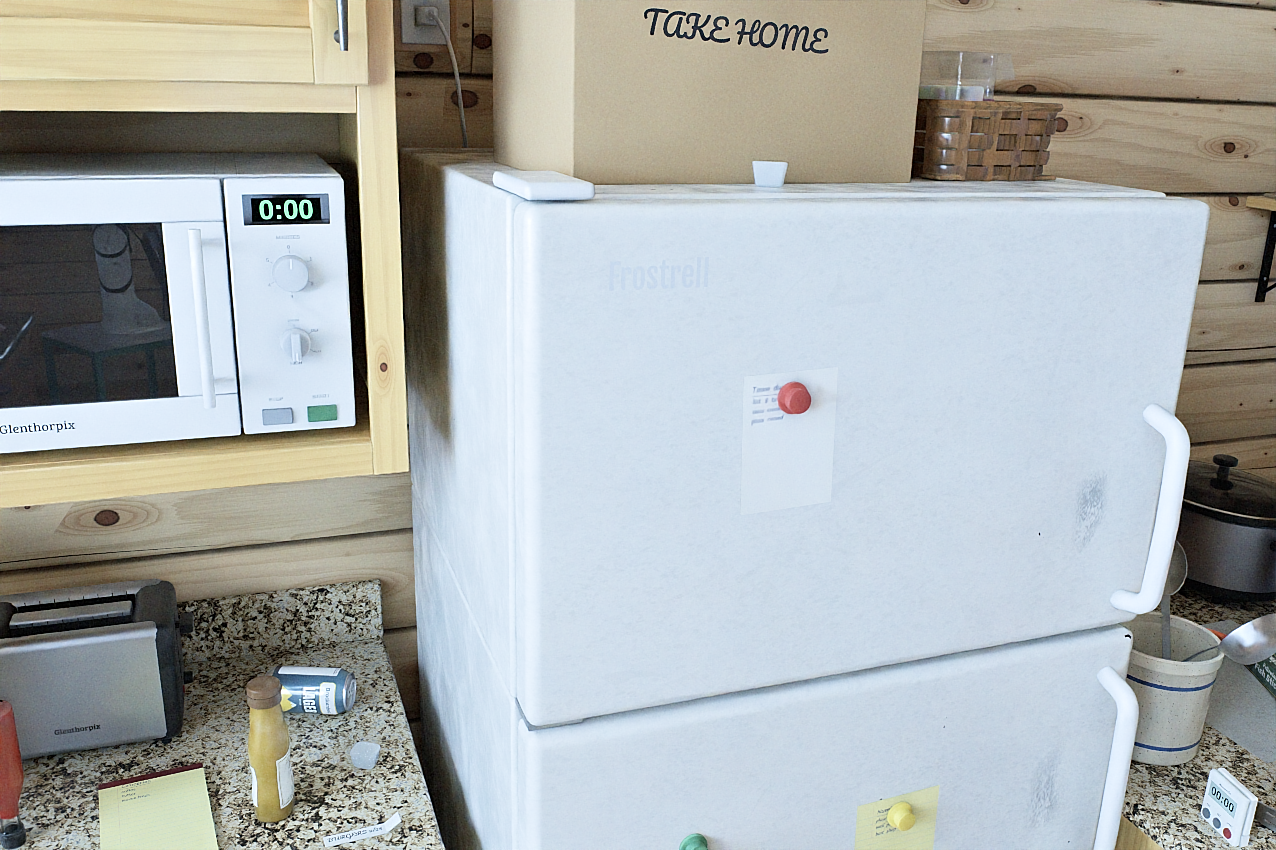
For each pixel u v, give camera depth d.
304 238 1.167
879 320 1.061
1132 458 1.231
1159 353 1.199
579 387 0.973
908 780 1.258
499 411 1.068
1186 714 1.487
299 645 1.758
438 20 1.494
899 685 1.210
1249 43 2.093
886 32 1.160
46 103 1.037
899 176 1.217
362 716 1.582
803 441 1.071
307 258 1.174
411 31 1.561
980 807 1.313
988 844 1.338
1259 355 2.369
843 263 1.028
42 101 1.036
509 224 0.981
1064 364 1.157
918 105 1.268
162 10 1.042
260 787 1.332
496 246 1.025
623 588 1.050
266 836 1.324
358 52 1.101
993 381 1.130
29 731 1.415
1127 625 1.601
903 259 1.050
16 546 1.593
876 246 1.035
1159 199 1.160
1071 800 1.368
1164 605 1.600
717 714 1.136
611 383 0.983
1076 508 1.223
